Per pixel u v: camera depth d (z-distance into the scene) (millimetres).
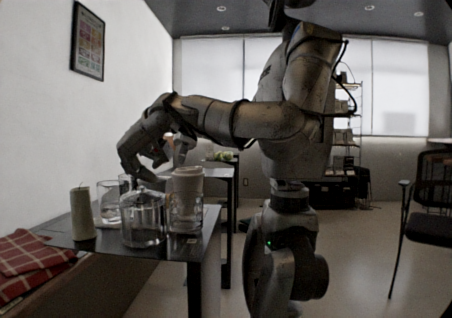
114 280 1058
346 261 1662
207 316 497
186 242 495
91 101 1605
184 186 617
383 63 3067
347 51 3110
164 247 471
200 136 685
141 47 2382
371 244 1915
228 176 1334
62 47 1286
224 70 3310
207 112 327
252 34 3188
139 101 2384
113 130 1908
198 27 3031
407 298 1172
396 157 3215
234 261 1709
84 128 1539
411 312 1047
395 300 1174
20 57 1004
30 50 1060
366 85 3120
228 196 1331
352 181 3055
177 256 435
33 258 708
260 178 3448
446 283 1217
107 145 1824
